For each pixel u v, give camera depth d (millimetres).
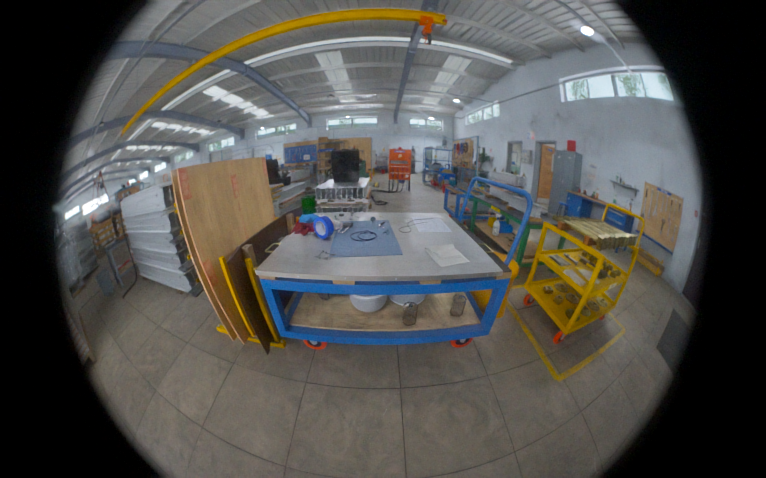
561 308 1004
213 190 836
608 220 2175
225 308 854
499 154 7397
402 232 1160
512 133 6201
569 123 3287
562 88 3140
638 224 1570
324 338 911
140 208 961
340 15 2338
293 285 793
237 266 773
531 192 5559
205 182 768
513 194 2060
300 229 1136
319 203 3309
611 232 757
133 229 1062
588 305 931
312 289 798
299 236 1094
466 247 966
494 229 2338
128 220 1018
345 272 759
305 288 797
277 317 867
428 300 1160
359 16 2369
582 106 2606
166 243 1116
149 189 927
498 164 7582
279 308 864
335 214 1510
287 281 787
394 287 792
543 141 4569
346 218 1413
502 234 2382
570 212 3333
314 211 3578
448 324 964
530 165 5459
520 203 1774
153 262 1200
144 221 1035
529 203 738
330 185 3239
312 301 1136
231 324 875
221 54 2325
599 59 1279
